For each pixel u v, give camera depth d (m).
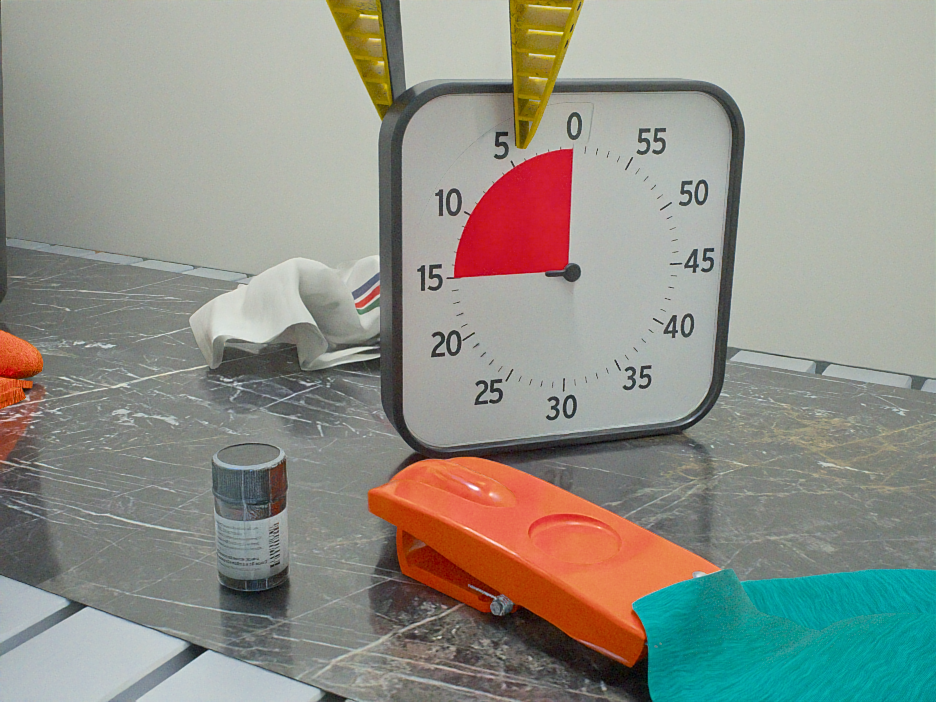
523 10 0.489
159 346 0.746
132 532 0.482
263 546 0.428
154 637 0.404
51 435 0.590
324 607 0.424
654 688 0.361
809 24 0.686
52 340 0.756
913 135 0.674
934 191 0.676
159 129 0.963
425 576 0.441
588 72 0.763
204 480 0.536
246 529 0.424
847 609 0.407
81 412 0.623
